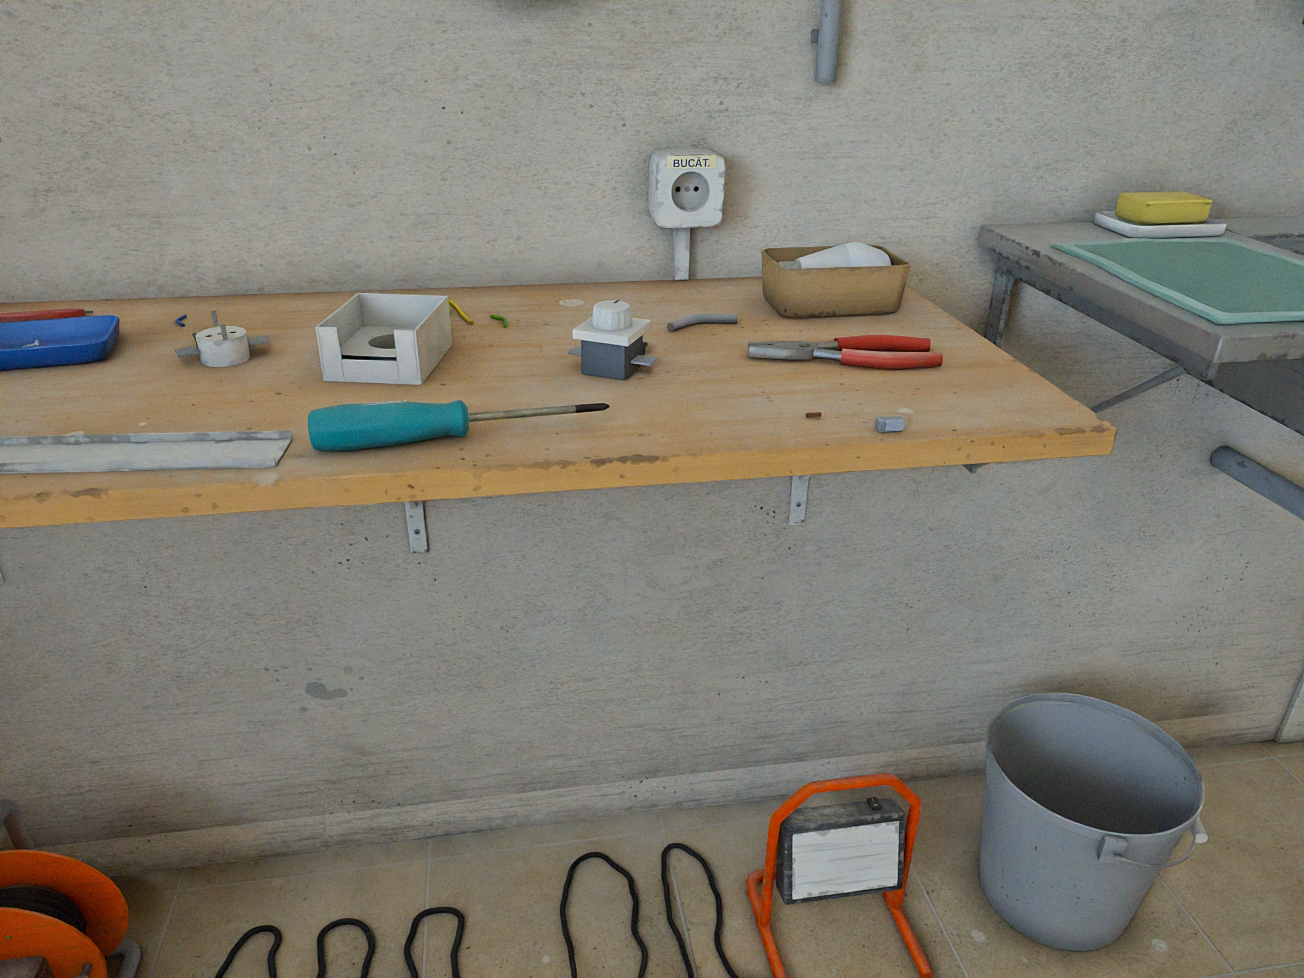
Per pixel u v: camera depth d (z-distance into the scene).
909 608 1.314
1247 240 1.013
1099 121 1.038
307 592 1.150
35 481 0.605
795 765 1.418
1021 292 1.118
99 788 1.234
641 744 1.350
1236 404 1.243
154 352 0.819
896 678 1.370
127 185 0.913
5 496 0.587
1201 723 1.521
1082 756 1.316
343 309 0.792
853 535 1.241
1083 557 1.321
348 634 1.187
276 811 1.299
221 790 1.268
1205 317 0.763
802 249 0.967
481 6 0.892
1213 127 1.062
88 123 0.884
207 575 1.118
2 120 0.872
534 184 0.973
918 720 1.416
